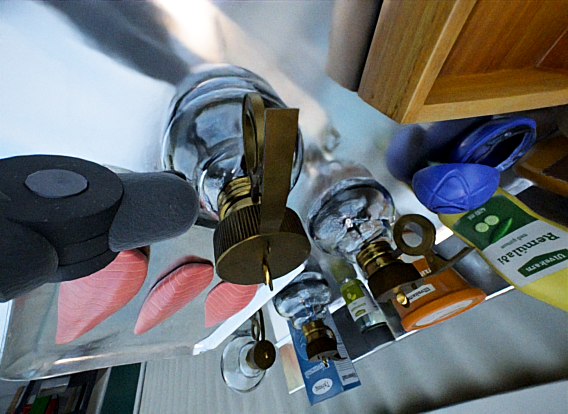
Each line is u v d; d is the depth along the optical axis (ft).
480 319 1.170
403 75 0.379
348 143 0.612
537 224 0.760
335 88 0.497
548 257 0.718
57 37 0.339
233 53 0.402
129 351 1.075
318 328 0.972
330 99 0.511
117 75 0.382
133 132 0.447
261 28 0.389
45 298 0.675
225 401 2.468
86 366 0.984
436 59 0.337
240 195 0.328
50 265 0.167
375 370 1.410
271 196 0.200
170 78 0.403
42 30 0.332
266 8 0.374
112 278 0.634
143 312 0.837
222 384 2.571
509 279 0.790
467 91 0.445
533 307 1.070
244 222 0.267
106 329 0.907
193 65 0.399
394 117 0.411
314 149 0.595
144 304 0.820
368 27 0.434
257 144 0.218
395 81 0.396
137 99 0.411
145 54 0.372
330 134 0.576
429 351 1.281
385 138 0.636
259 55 0.415
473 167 0.626
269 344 1.203
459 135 0.711
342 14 0.408
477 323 1.181
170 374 3.606
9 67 0.350
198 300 0.952
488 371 1.083
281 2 0.374
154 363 4.348
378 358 1.431
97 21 0.337
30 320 0.712
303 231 0.292
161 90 0.411
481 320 1.167
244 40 0.394
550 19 0.498
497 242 0.814
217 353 2.791
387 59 0.406
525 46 0.523
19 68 0.352
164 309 0.811
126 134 0.446
